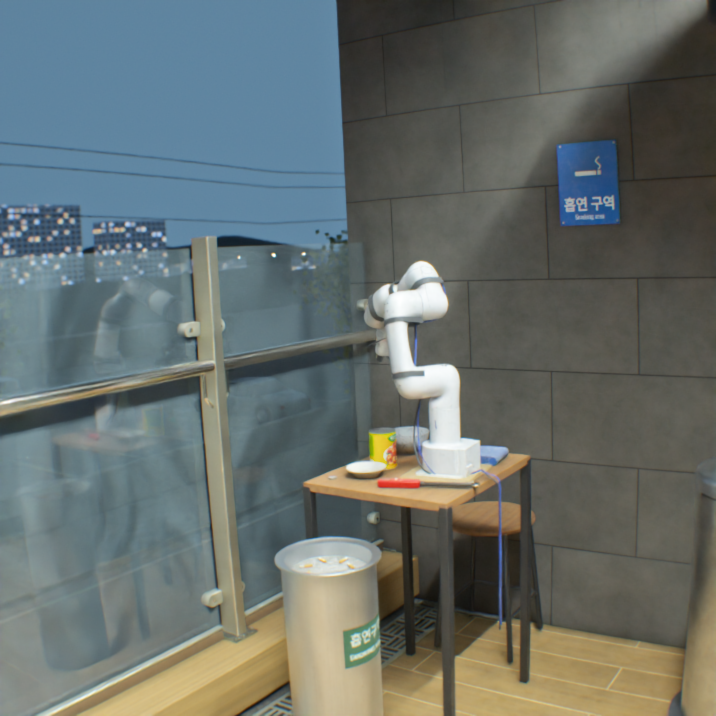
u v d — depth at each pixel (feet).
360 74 9.681
